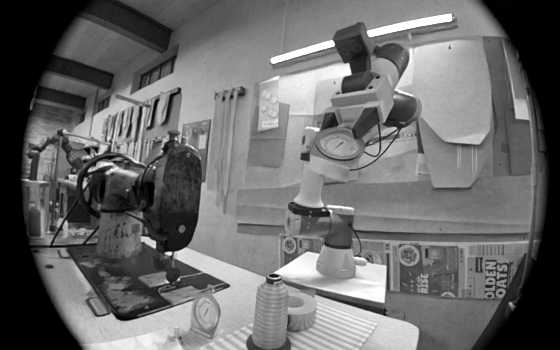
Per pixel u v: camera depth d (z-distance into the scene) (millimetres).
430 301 1051
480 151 962
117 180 612
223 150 1923
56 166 764
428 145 1095
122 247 643
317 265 714
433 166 1069
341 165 252
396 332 392
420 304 1075
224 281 572
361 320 431
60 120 6301
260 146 1748
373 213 1241
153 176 485
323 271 685
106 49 3234
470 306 946
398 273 1146
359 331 392
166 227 467
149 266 607
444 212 1052
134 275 533
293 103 1623
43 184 1972
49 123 6016
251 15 1990
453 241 1023
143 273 554
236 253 1808
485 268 928
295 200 674
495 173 947
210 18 2370
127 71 3702
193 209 521
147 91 3070
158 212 463
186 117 2400
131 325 341
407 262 1127
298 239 1497
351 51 298
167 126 2603
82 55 3349
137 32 2517
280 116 1666
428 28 1130
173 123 2531
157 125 2755
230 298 492
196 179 525
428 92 1115
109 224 635
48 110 5943
